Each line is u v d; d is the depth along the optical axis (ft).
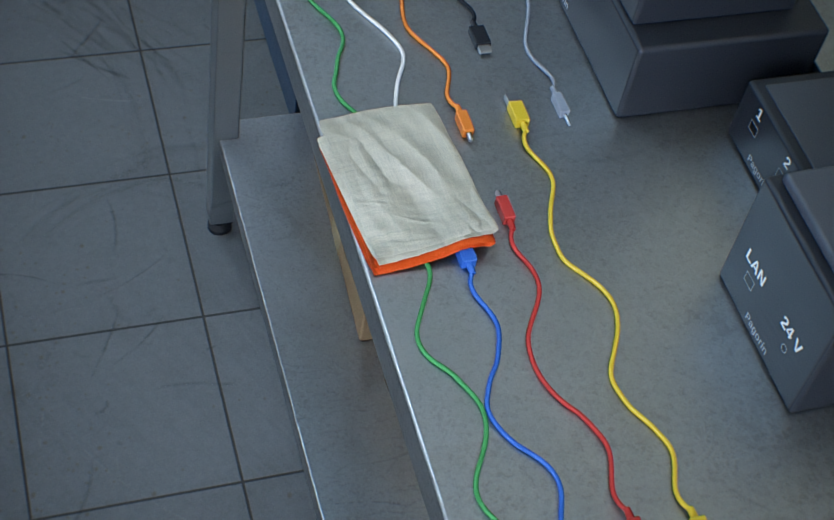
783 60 4.507
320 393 6.340
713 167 4.433
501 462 3.670
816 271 3.661
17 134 8.008
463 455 3.668
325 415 6.273
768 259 3.877
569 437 3.746
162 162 8.030
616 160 4.393
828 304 3.624
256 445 6.997
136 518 6.669
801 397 3.826
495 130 4.399
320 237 6.885
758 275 3.940
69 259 7.529
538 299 3.999
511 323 3.950
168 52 8.569
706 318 4.058
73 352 7.179
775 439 3.834
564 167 4.344
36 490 6.685
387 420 6.302
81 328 7.274
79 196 7.798
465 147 4.337
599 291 4.064
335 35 4.560
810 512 3.708
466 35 4.646
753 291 3.978
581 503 3.629
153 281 7.517
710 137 4.513
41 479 6.724
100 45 8.525
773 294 3.877
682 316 4.050
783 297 3.829
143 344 7.267
